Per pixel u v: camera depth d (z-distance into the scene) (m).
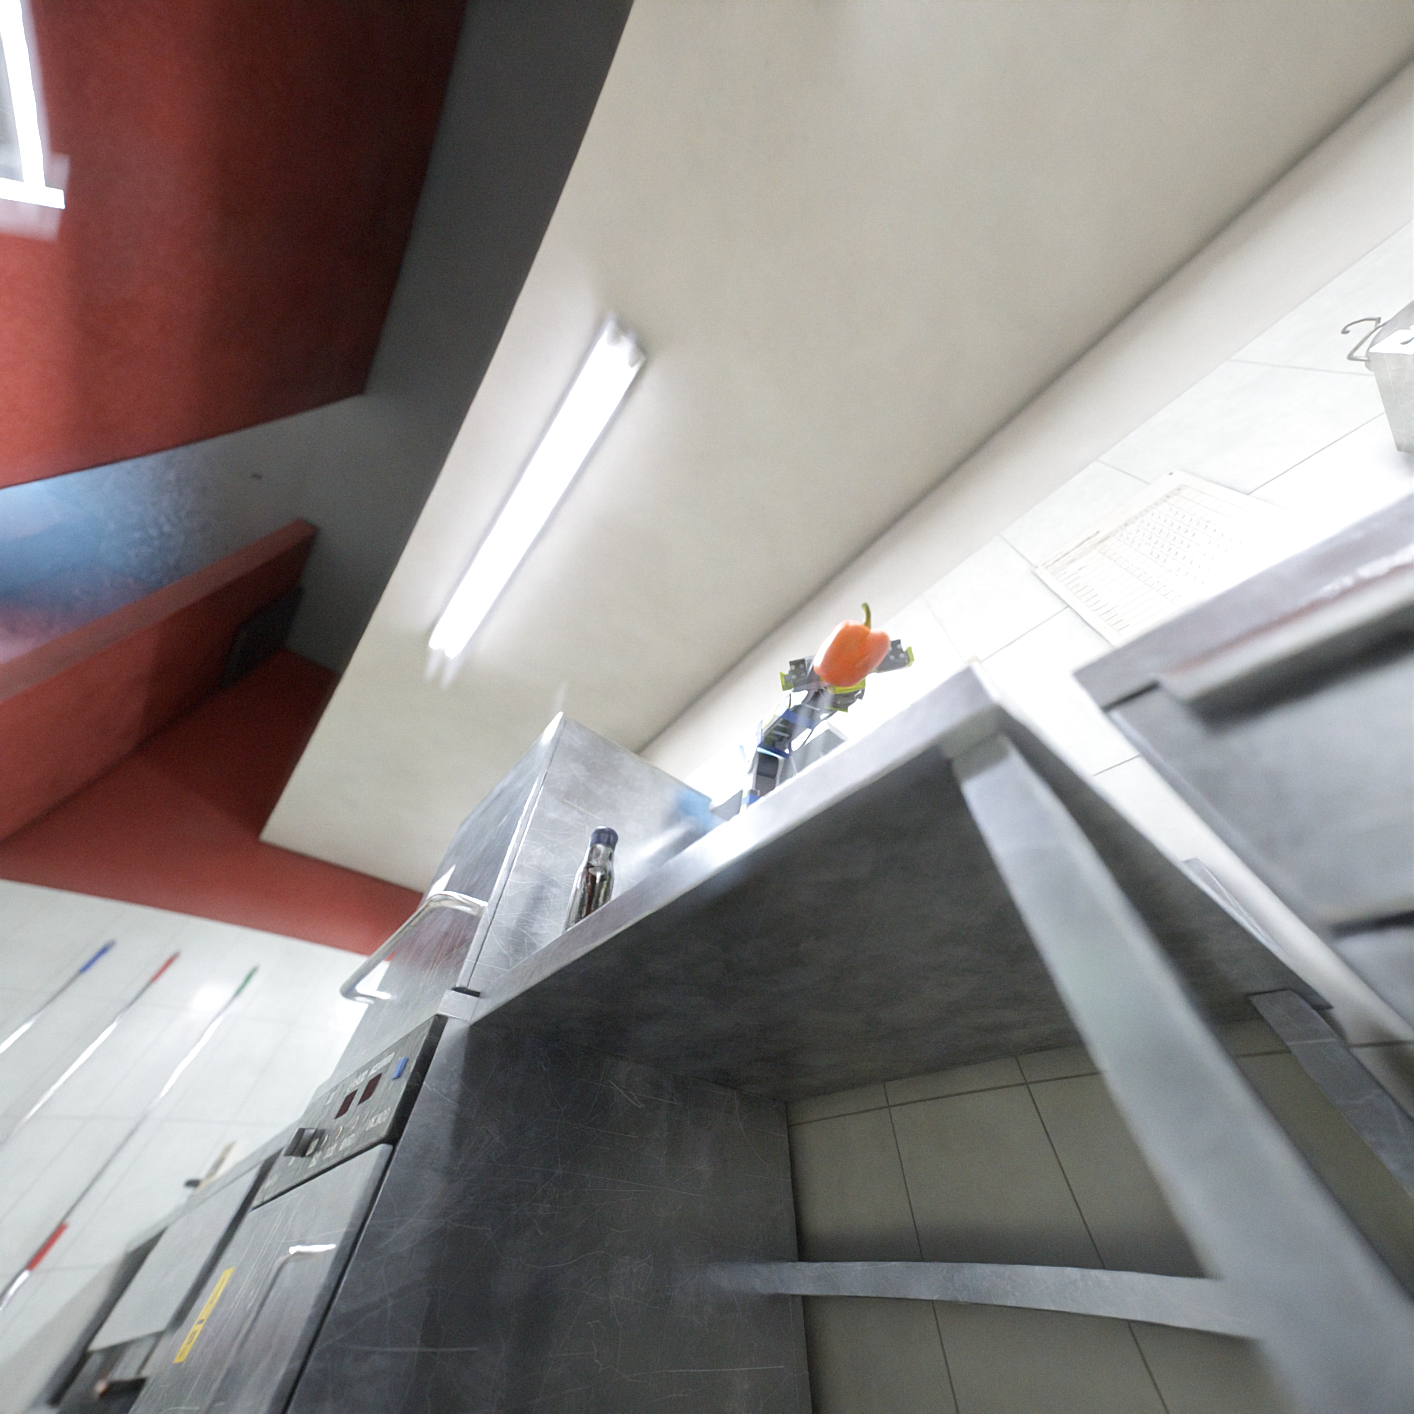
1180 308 1.396
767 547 1.996
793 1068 0.891
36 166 0.831
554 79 2.265
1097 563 1.140
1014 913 0.521
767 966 0.623
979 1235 0.751
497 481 1.854
